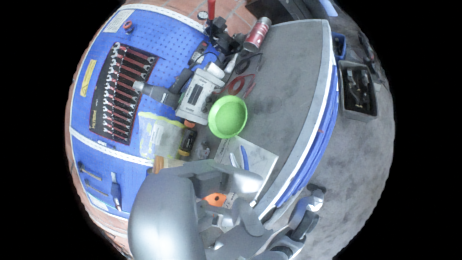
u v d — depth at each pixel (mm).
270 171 231
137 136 577
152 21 343
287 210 812
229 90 446
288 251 166
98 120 363
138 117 549
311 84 202
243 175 99
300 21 234
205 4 471
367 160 372
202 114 476
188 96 417
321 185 674
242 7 609
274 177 219
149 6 240
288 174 198
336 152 657
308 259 284
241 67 431
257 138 284
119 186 542
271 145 249
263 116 288
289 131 224
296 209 308
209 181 82
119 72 370
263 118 287
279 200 304
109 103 391
